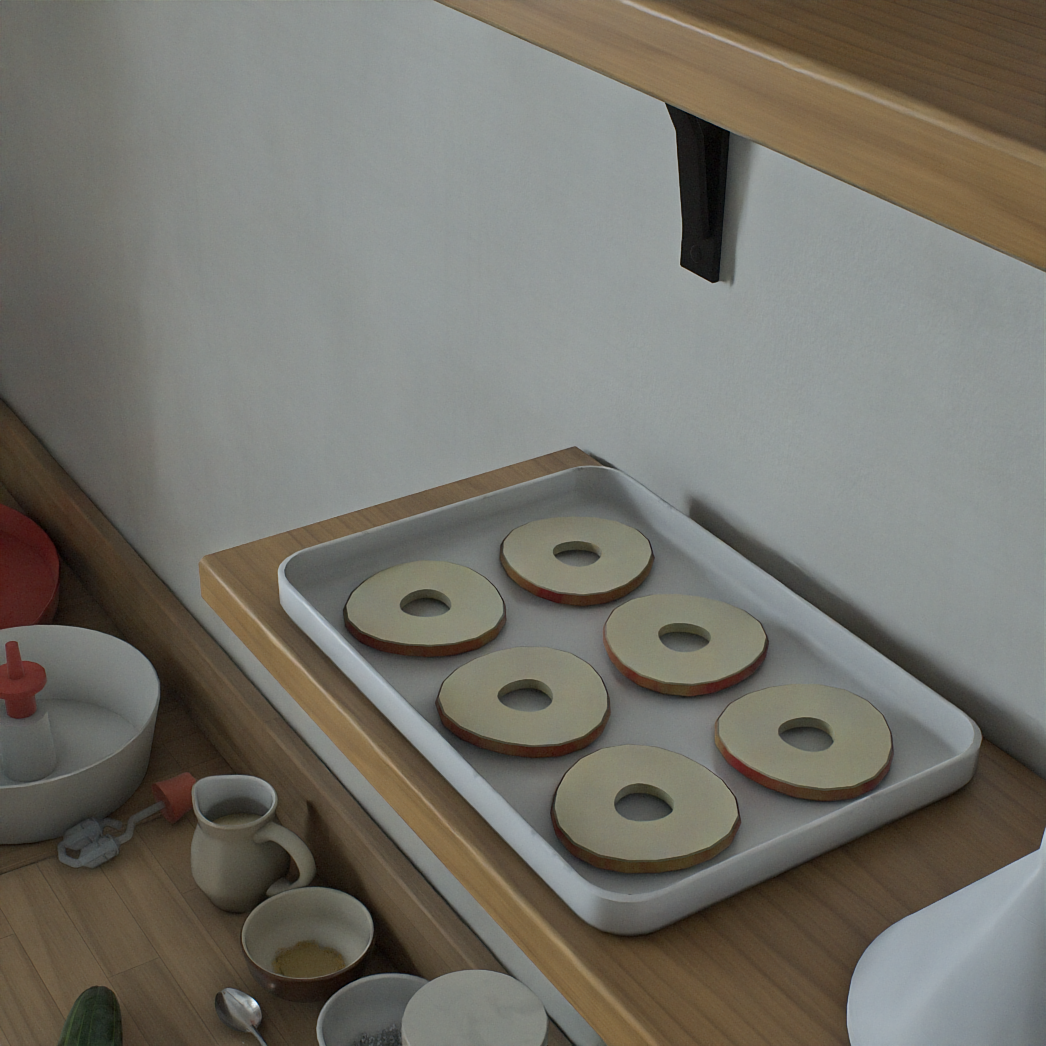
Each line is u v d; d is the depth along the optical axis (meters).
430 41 0.946
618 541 0.821
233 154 1.202
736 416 0.808
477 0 0.498
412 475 1.102
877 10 0.430
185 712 1.555
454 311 1.002
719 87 0.420
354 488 1.180
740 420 0.806
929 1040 0.545
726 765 0.692
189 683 1.523
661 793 0.670
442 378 1.035
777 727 0.703
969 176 0.361
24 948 1.307
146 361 1.459
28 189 1.606
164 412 1.455
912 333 0.698
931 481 0.711
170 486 1.491
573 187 0.869
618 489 0.859
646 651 0.746
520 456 0.983
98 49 1.365
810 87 0.393
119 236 1.435
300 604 0.757
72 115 1.454
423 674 0.741
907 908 0.630
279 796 1.406
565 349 0.915
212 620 1.491
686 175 0.768
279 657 0.766
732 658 0.742
